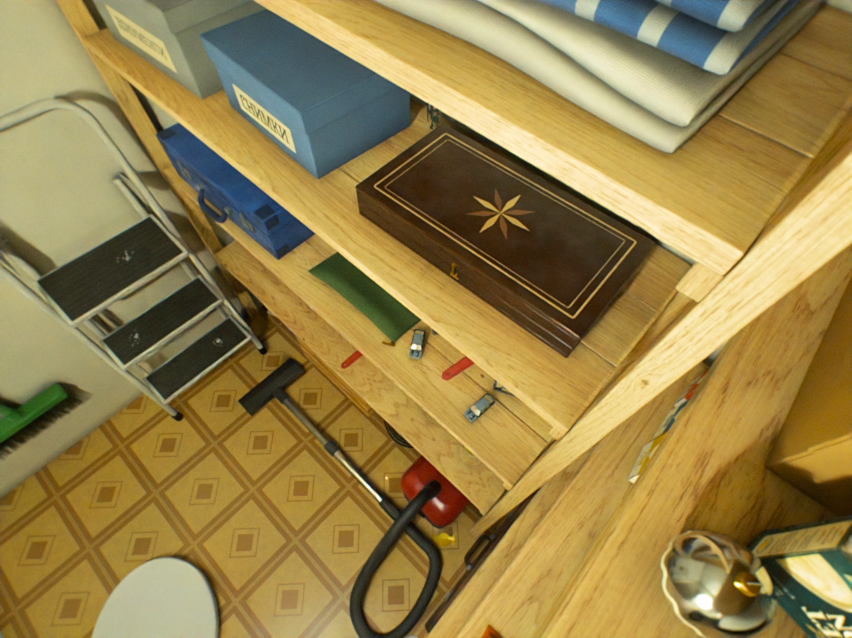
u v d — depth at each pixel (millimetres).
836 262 439
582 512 635
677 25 262
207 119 841
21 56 944
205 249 1611
